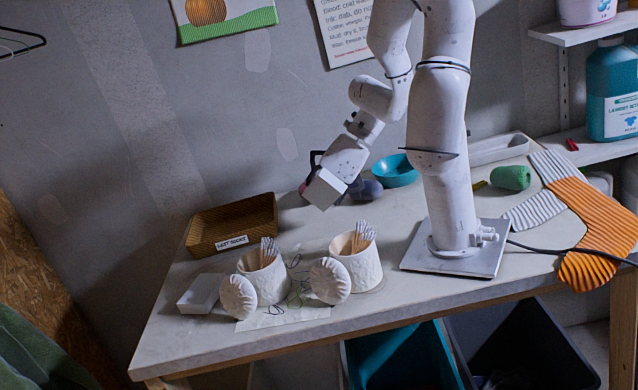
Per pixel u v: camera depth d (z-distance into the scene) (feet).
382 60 3.166
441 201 3.049
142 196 4.982
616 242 2.942
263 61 4.395
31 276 4.987
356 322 3.047
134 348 5.935
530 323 5.000
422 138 2.621
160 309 3.690
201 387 6.289
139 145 4.722
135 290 5.531
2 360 3.866
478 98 4.631
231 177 4.919
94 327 5.761
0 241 4.691
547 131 4.811
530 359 5.229
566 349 4.268
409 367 5.247
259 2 4.161
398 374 5.284
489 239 3.125
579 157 4.237
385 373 5.271
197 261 4.193
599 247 2.941
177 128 4.658
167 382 3.400
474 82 4.558
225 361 3.299
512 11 4.276
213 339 3.203
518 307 4.943
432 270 3.168
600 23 3.786
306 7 4.198
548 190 3.654
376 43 3.115
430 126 2.565
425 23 2.602
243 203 4.679
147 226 5.148
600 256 2.869
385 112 3.415
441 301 2.993
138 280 5.468
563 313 5.924
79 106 4.525
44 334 4.486
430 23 2.557
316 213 4.377
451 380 4.481
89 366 5.539
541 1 4.244
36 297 4.980
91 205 5.008
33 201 4.963
